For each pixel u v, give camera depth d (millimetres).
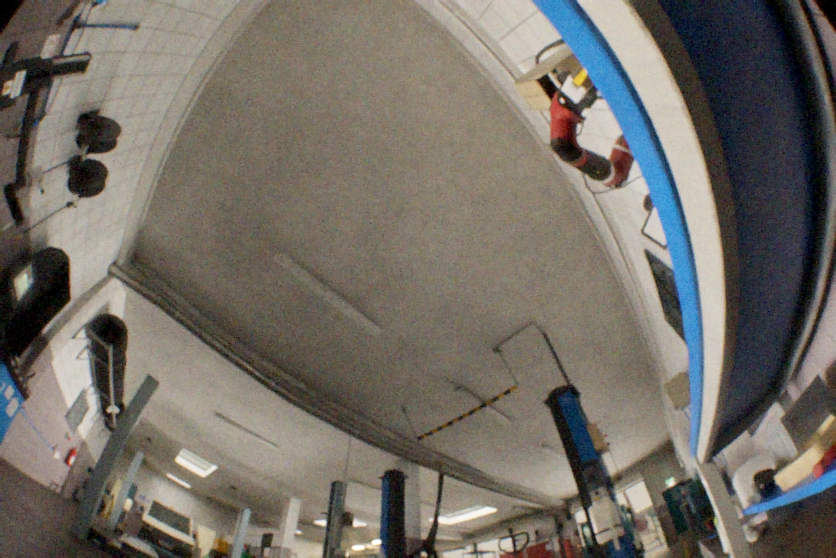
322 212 2848
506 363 3848
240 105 2149
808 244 249
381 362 4046
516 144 2497
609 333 3891
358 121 2363
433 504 7689
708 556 946
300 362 4042
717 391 387
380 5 1728
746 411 672
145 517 4505
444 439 5289
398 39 1936
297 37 1841
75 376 2373
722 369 341
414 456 4887
